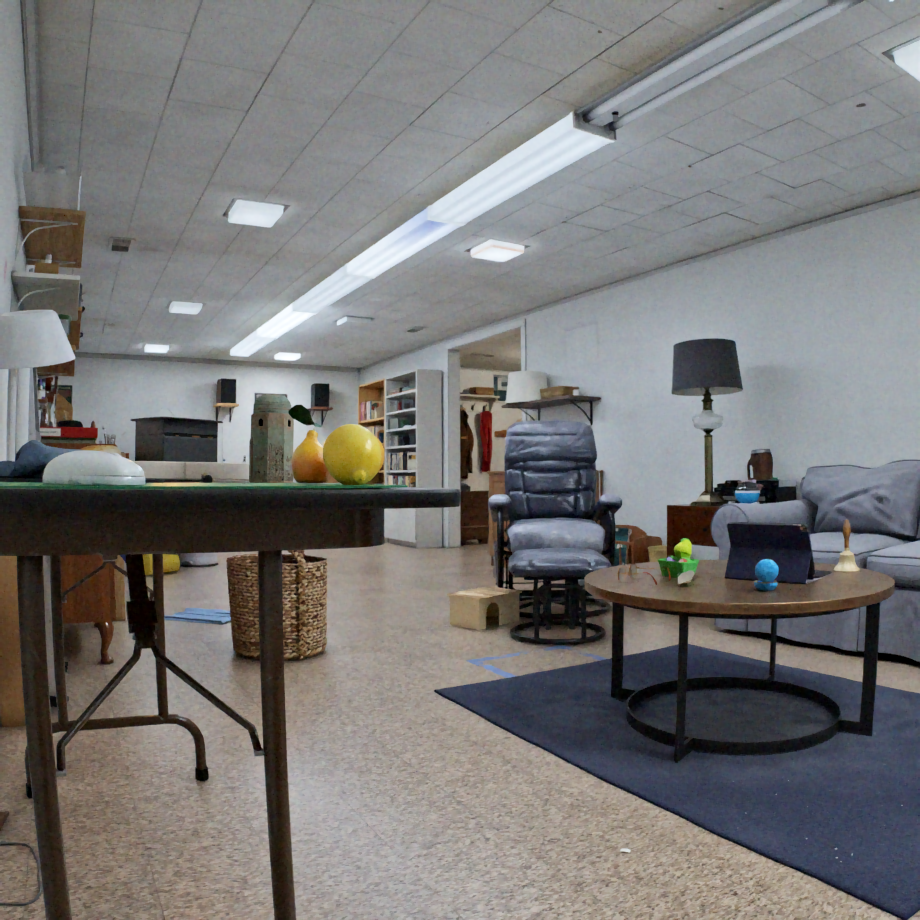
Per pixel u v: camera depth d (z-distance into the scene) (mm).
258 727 2031
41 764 594
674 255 4576
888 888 1056
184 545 641
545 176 3188
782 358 4017
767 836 1298
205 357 8521
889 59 2120
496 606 3767
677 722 1736
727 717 2049
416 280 5261
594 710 2188
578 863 1264
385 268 4691
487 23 2103
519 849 1329
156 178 3226
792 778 1566
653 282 4954
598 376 5466
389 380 8159
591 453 4241
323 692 2411
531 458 4253
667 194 3533
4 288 2305
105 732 1892
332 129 2838
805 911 1032
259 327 6845
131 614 782
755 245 4175
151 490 588
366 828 1420
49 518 582
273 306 5993
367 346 7986
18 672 1875
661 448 4878
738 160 3060
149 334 7007
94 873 1149
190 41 2120
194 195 3476
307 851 1309
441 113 2720
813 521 3407
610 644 3103
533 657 2909
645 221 3948
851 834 1261
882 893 1044
